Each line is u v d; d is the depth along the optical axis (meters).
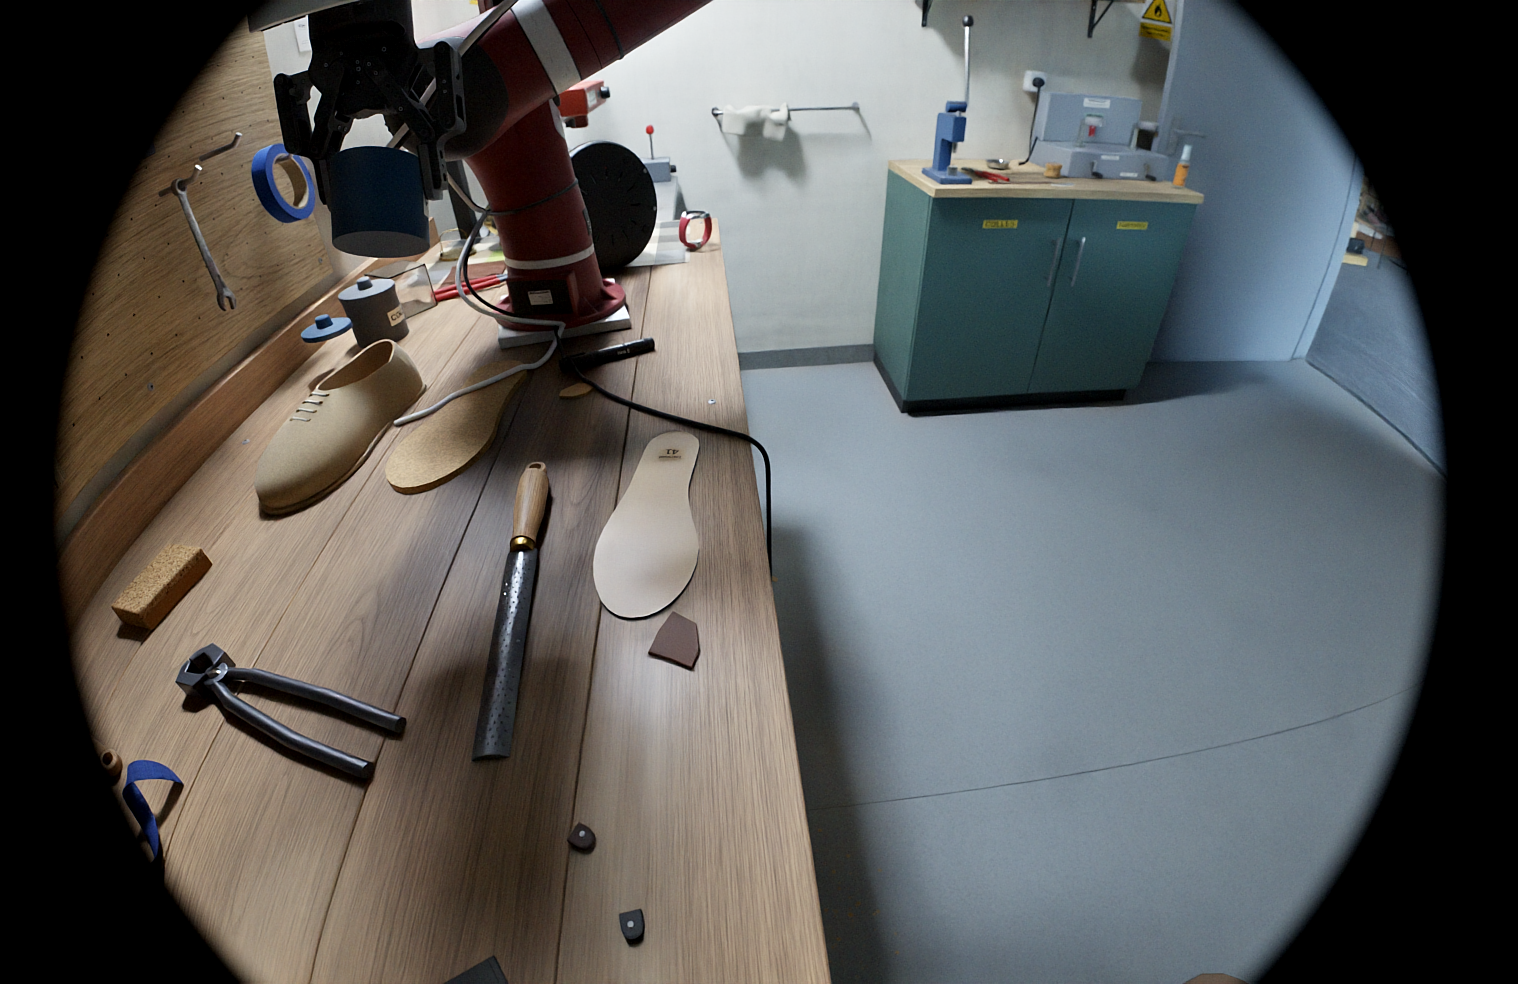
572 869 0.326
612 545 0.532
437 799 0.357
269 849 0.326
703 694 0.414
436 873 0.322
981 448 2.220
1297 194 2.236
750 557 0.518
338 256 1.018
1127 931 0.992
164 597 0.475
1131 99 2.044
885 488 2.051
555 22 0.553
